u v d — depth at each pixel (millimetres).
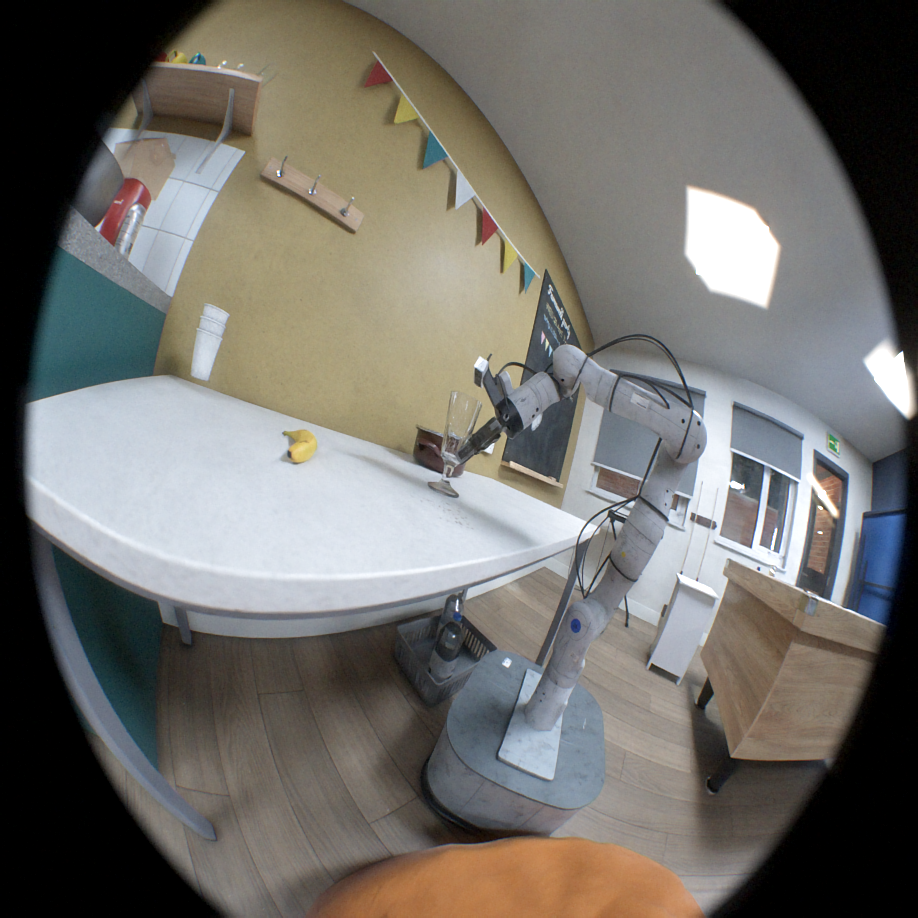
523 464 1764
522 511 675
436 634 998
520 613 1596
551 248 1554
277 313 524
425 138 659
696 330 1468
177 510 72
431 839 238
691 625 945
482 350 1215
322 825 159
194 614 361
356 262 665
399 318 842
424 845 215
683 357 1908
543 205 1336
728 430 1501
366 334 763
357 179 557
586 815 291
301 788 224
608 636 1499
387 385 870
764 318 673
